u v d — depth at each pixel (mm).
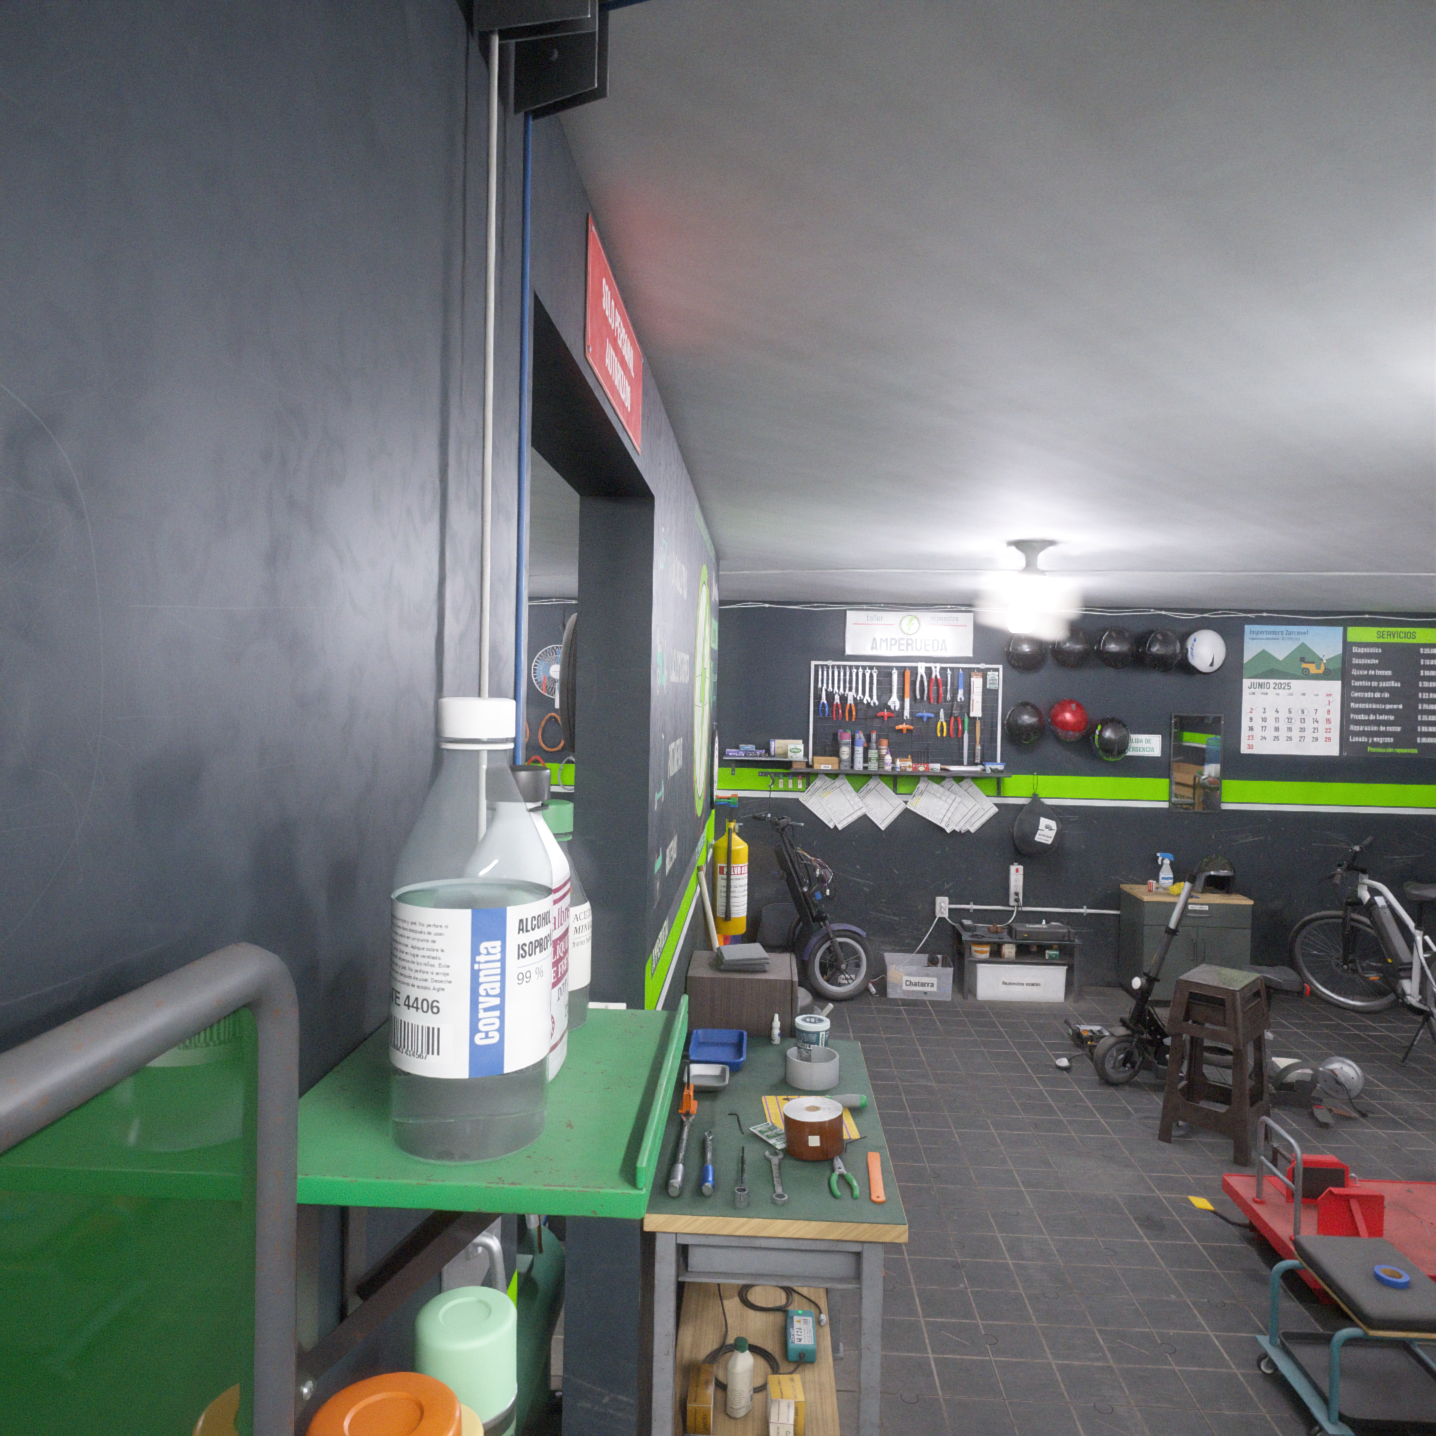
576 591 6219
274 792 449
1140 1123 4456
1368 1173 4047
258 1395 378
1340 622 6440
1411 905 6449
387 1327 603
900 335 1598
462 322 706
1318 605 6100
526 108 801
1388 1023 5927
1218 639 6291
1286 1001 6313
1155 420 2062
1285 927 6487
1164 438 2205
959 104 965
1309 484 2649
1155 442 2242
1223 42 865
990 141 1029
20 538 293
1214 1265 3372
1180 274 1344
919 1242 3472
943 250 1286
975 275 1361
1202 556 4061
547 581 5637
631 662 1919
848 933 6135
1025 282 1381
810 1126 2155
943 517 3274
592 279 1187
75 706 318
